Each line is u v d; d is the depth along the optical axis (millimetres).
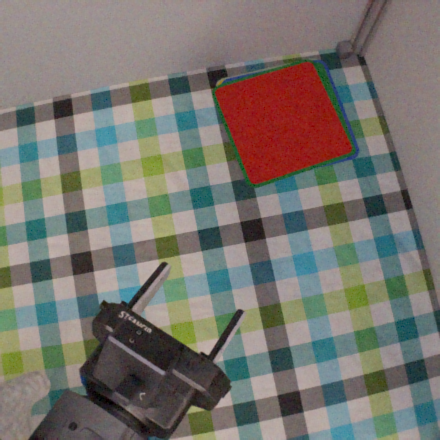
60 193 958
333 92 1008
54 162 973
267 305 907
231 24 889
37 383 639
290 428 853
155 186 962
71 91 1002
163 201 954
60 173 968
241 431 852
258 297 911
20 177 966
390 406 861
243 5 838
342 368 879
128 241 935
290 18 902
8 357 880
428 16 738
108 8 774
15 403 596
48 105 1004
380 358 883
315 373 877
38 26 775
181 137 986
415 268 924
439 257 875
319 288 915
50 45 834
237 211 950
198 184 963
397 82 906
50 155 977
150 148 981
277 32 942
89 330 894
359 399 865
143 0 773
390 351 886
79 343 888
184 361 372
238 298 910
